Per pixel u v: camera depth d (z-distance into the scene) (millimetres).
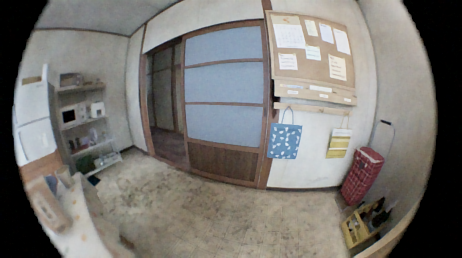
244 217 749
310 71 694
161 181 1148
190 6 880
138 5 688
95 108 892
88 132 925
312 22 548
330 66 605
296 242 387
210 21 870
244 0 700
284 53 737
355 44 411
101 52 920
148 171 1283
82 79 709
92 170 756
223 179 1245
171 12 973
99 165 927
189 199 948
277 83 822
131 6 638
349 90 572
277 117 889
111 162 1105
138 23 1092
